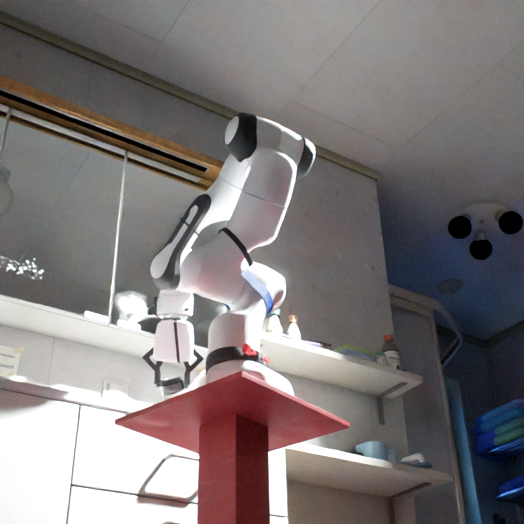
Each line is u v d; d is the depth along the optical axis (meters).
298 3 2.851
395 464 2.544
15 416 1.691
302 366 2.770
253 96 3.246
